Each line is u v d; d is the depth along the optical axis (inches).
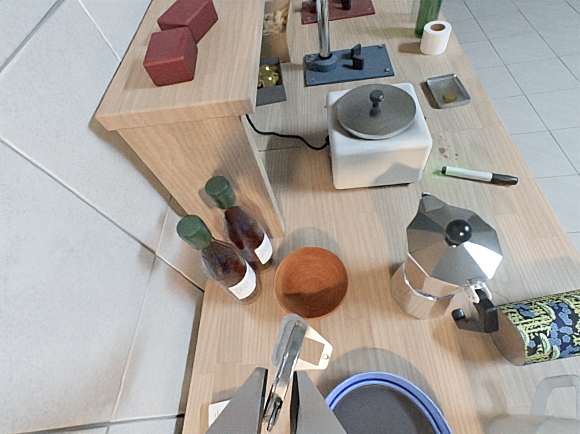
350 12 38.92
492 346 17.35
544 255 19.73
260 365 18.32
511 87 77.78
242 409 5.07
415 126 20.62
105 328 13.15
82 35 13.41
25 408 9.85
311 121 29.30
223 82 12.58
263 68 31.84
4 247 9.54
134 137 13.95
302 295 19.97
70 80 12.51
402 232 21.84
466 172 23.16
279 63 33.01
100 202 13.44
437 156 25.13
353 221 22.82
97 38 14.27
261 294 20.68
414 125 20.68
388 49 34.11
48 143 11.26
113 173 14.40
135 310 15.14
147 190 16.97
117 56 15.55
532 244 20.21
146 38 15.45
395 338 18.18
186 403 19.23
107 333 13.24
